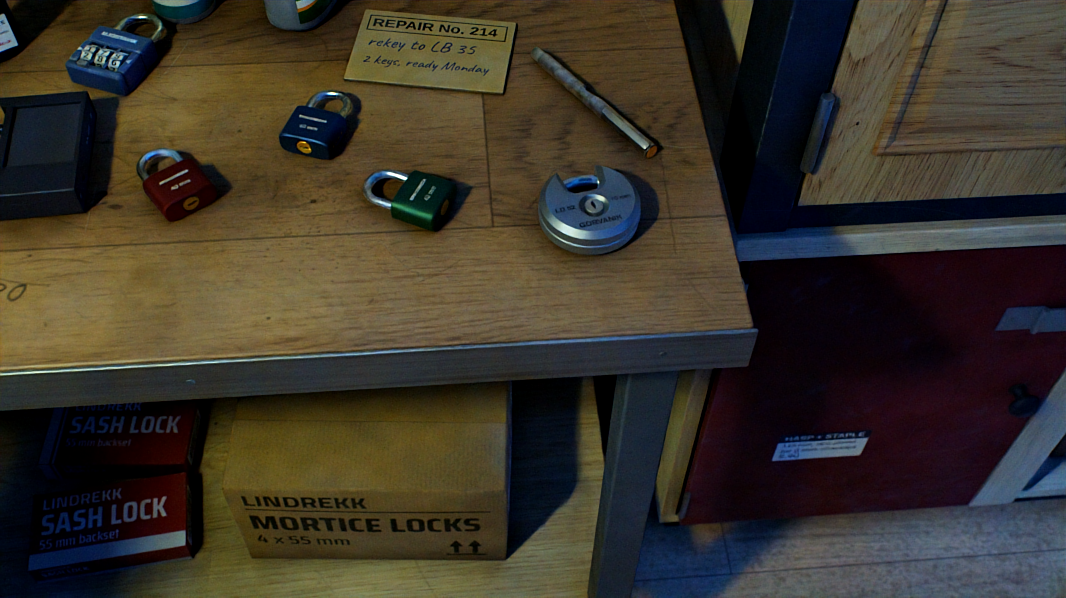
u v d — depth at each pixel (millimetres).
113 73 832
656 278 756
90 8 907
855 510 1486
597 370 753
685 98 863
